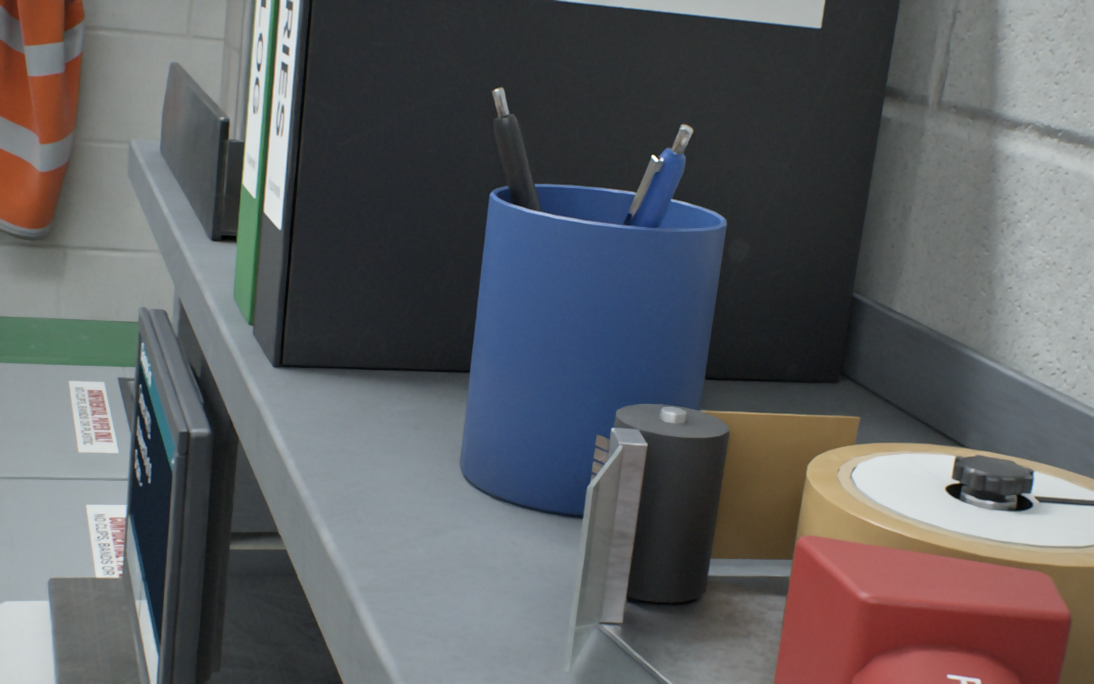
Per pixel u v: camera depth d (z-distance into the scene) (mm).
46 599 1585
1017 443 682
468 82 711
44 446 2007
